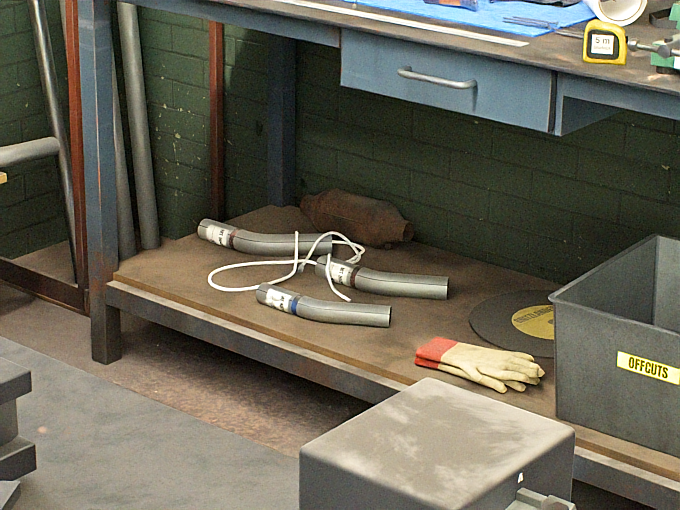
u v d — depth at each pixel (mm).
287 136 3948
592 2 2882
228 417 3408
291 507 1361
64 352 3699
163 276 3562
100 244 3531
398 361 3166
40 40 3851
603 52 2628
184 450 1452
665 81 2542
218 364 3653
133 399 1547
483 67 2742
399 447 1146
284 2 3036
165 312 3462
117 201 4144
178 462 1431
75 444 1459
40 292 3982
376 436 1161
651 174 3380
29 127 4168
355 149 3886
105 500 1366
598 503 3093
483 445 1150
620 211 3455
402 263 3660
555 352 2894
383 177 3854
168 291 3481
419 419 1187
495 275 3601
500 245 3686
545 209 3579
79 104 3708
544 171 3552
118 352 3655
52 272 4126
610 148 3427
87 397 1549
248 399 3489
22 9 4053
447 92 2805
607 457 2846
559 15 2955
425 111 3718
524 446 1150
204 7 3139
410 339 3266
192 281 3537
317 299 3349
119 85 4362
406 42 2832
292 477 1409
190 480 1401
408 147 3780
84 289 3869
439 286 3445
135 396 1553
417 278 3458
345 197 3755
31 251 4281
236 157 4152
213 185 4170
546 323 3332
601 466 2828
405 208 3837
